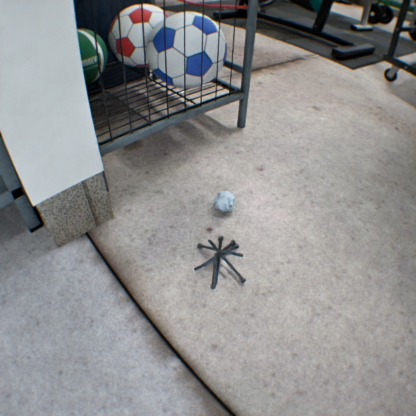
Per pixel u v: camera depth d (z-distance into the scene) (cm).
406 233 63.4
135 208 66.9
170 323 49.1
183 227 63.6
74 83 41.5
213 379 42.6
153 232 62.5
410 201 71.1
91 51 73.1
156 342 46.6
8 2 27.5
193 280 55.0
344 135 91.2
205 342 46.9
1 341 43.2
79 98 43.7
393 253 59.5
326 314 50.3
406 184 76.0
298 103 104.6
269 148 83.9
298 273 56.4
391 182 76.2
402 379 40.2
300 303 52.0
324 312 50.6
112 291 52.7
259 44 155.2
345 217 66.6
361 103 109.8
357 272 56.4
